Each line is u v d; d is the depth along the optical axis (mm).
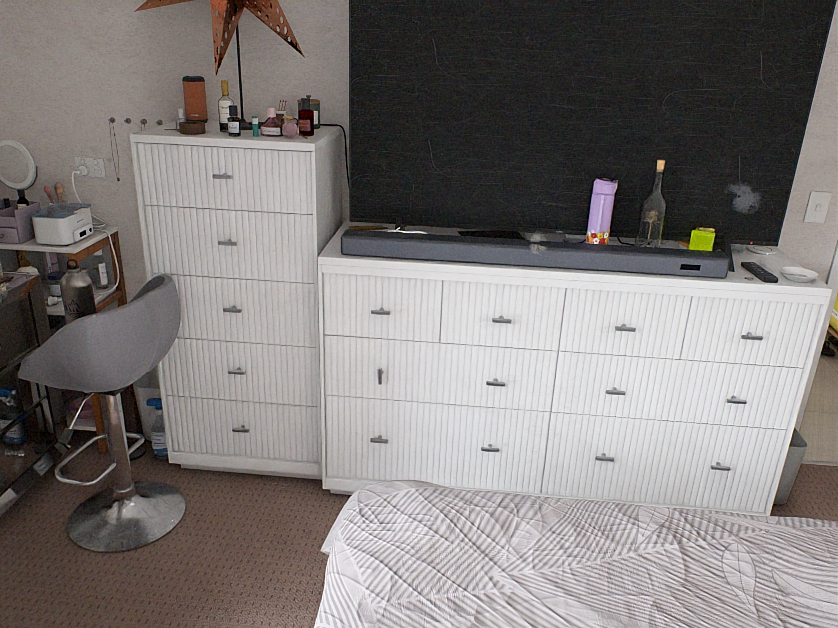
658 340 2260
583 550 1522
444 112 2258
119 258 2846
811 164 2501
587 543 1540
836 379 3728
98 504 2499
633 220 2337
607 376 2324
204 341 2496
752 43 2104
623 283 2186
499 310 2268
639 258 2163
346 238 2222
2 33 2574
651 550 1527
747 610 1382
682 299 2201
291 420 2590
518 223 2374
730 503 2467
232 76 2561
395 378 2395
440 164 2322
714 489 2452
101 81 2609
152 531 2396
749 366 2267
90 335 1974
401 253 2224
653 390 2331
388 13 2161
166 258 2388
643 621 1344
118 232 2832
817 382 3686
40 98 2653
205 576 2237
